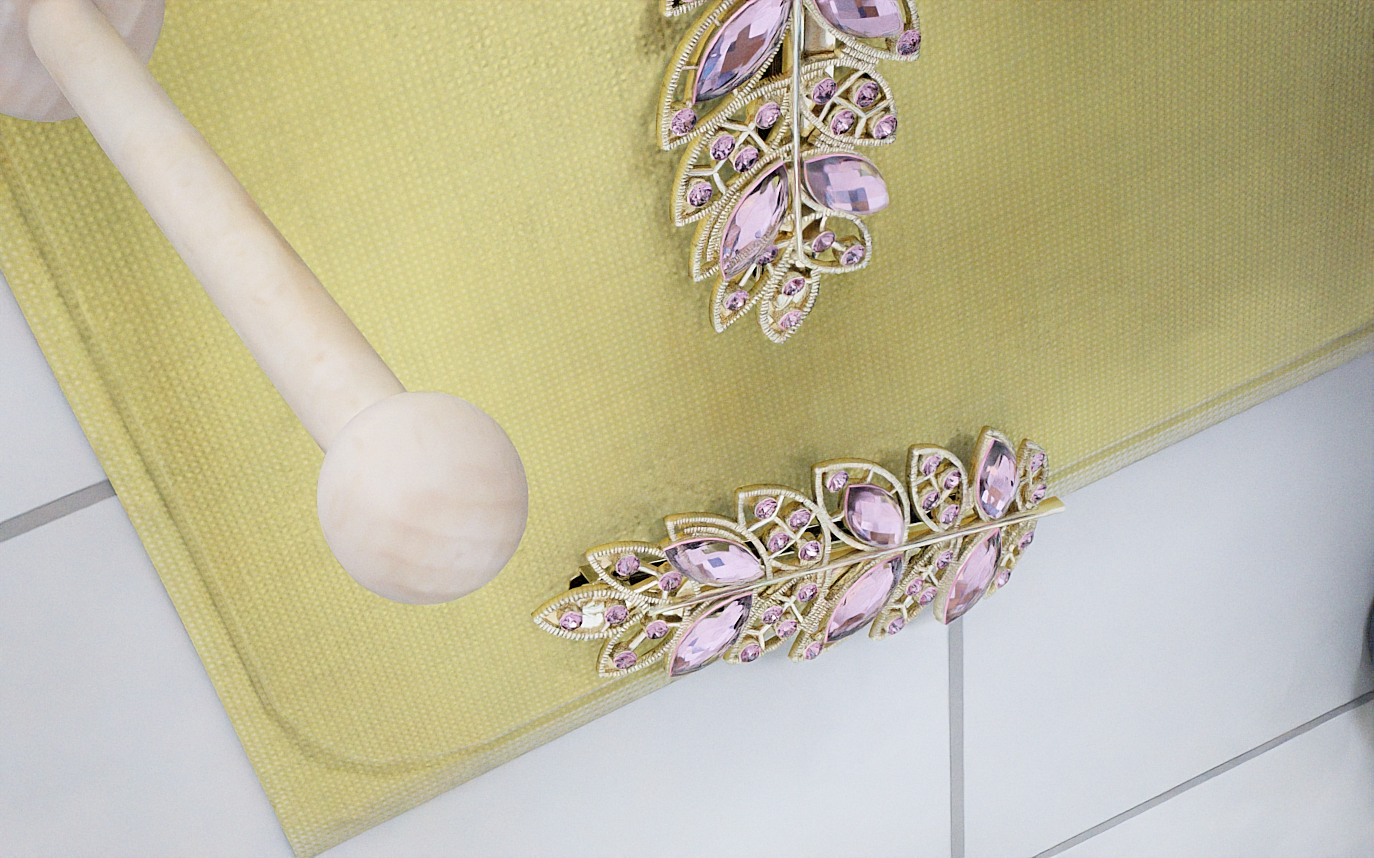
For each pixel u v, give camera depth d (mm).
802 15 230
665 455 275
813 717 321
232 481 249
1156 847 383
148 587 254
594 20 232
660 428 272
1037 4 257
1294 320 311
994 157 268
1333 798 399
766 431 280
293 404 131
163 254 227
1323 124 289
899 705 328
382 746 285
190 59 215
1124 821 374
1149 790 371
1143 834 379
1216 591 345
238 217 143
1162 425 313
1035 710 343
